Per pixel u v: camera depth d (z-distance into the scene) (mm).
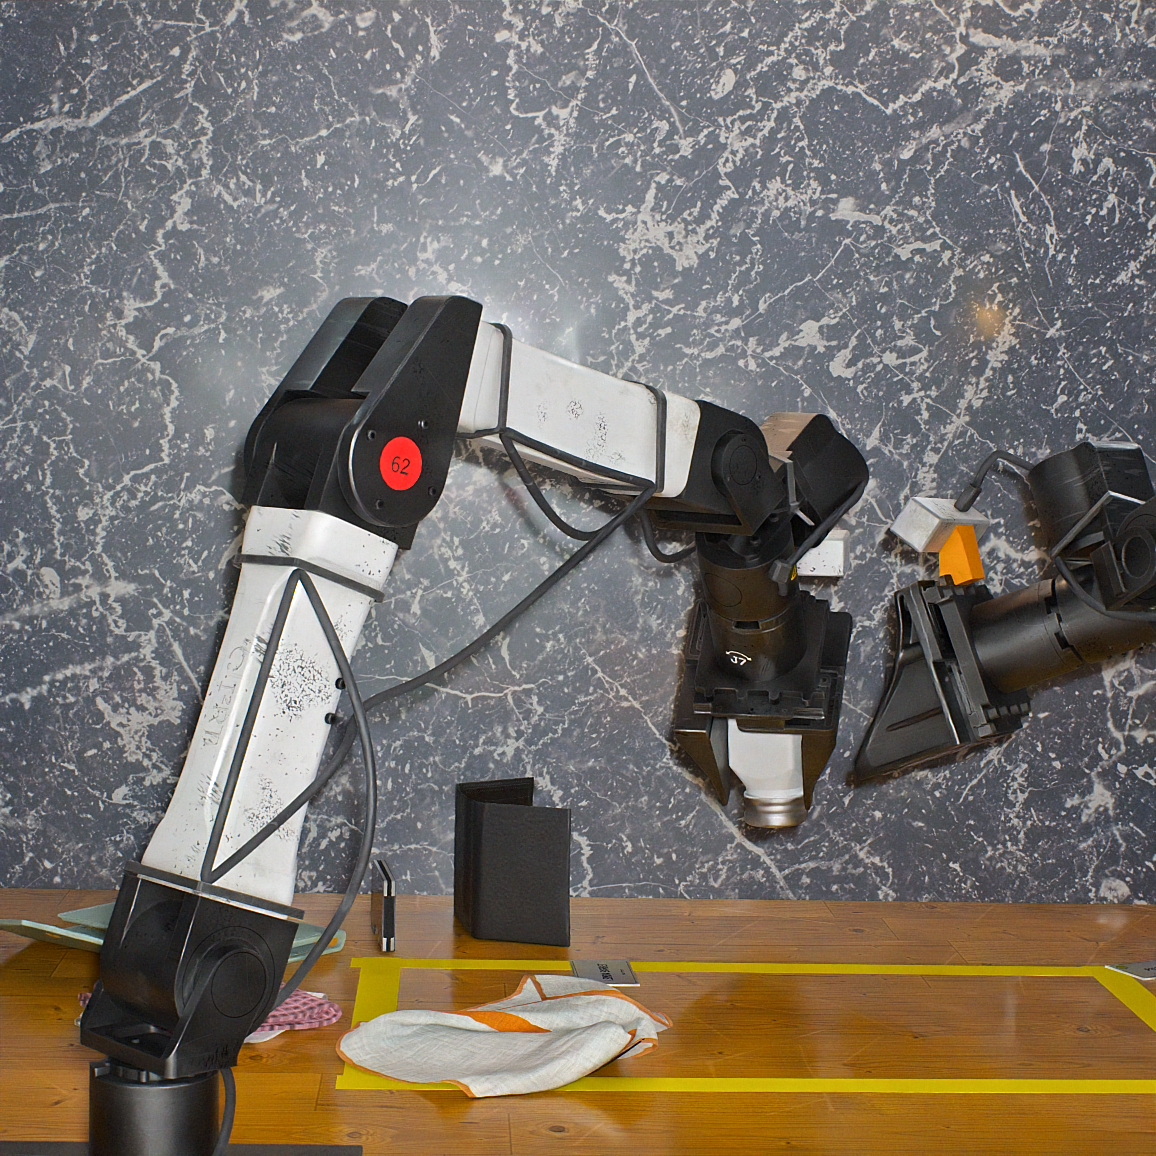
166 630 2028
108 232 2001
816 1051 1589
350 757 2044
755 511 1381
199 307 2009
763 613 1431
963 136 2029
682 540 2044
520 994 1710
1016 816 2076
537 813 1870
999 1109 1467
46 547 2018
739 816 2064
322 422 1201
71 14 1986
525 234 2018
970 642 1450
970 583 1496
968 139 2030
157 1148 1148
